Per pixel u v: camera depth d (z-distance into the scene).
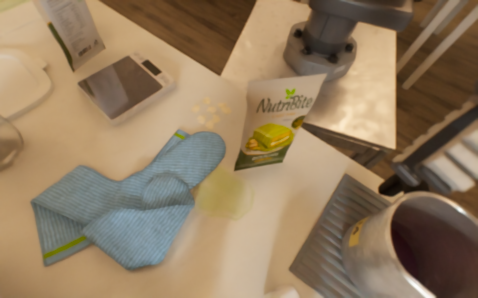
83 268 0.319
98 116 0.428
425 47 1.765
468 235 0.277
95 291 0.309
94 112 0.431
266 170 0.405
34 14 0.536
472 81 1.634
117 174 0.382
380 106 0.587
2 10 0.531
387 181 0.352
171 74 0.485
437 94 1.554
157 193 0.357
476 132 0.152
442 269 0.306
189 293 0.316
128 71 0.456
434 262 0.319
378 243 0.267
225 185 0.387
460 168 0.159
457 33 1.223
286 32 0.687
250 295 0.320
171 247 0.339
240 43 0.651
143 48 0.513
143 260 0.318
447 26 1.903
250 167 0.400
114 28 0.535
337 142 0.575
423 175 0.167
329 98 0.586
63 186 0.349
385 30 0.728
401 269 0.237
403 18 0.462
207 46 1.595
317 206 0.383
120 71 0.455
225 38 1.644
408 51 1.408
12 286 0.306
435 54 1.333
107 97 0.425
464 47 1.796
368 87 0.613
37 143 0.396
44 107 0.428
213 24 1.702
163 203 0.354
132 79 0.448
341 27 0.522
